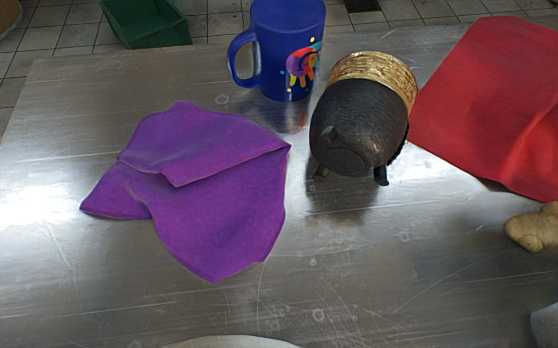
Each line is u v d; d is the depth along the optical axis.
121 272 0.298
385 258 0.303
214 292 0.288
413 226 0.320
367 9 1.884
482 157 0.360
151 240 0.314
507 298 0.284
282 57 0.348
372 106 0.283
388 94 0.293
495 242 0.311
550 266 0.299
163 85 0.424
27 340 0.269
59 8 1.904
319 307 0.281
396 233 0.316
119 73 0.437
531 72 0.431
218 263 0.295
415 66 0.440
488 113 0.394
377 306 0.281
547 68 0.431
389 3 1.911
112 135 0.381
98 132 0.384
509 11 1.862
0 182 0.349
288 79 0.374
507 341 0.267
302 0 0.353
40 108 0.404
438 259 0.303
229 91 0.418
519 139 0.353
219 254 0.299
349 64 0.320
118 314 0.279
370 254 0.305
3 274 0.297
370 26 1.798
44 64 0.447
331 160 0.313
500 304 0.282
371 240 0.313
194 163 0.322
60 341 0.268
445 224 0.321
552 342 0.249
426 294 0.286
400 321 0.275
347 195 0.338
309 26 0.328
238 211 0.320
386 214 0.327
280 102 0.407
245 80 0.397
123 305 0.283
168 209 0.309
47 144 0.375
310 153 0.366
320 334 0.270
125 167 0.341
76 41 1.744
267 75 0.377
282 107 0.403
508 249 0.307
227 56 0.355
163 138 0.365
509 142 0.355
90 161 0.362
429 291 0.288
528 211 0.328
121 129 0.386
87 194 0.340
